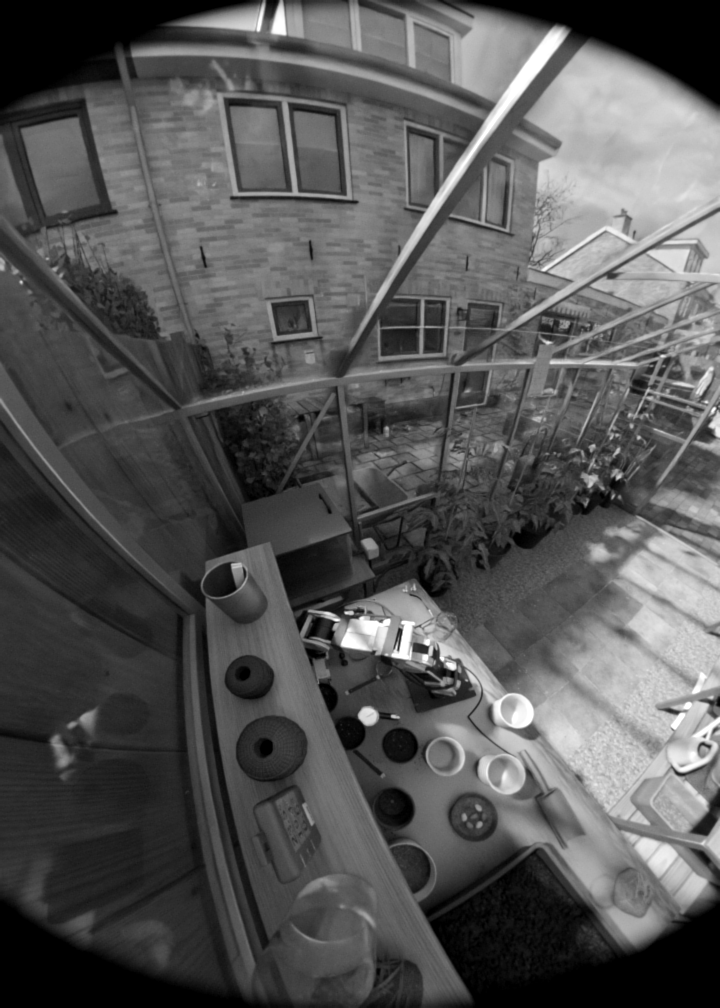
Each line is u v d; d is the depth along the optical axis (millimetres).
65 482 209
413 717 587
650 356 6792
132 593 323
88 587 244
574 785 390
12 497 175
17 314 203
